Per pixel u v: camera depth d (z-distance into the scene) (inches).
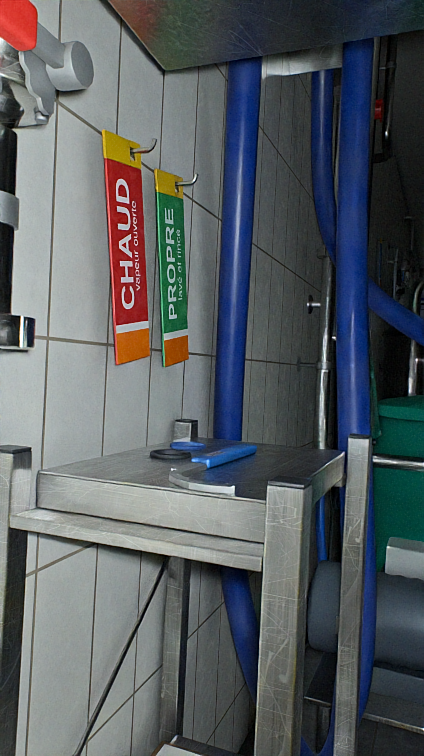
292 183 61.04
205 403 41.85
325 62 56.18
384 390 117.61
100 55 27.54
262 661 17.73
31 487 24.44
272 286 56.20
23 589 22.20
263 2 20.26
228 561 18.14
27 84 16.28
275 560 17.59
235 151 37.74
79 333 27.03
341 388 38.63
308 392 73.75
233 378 41.34
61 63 16.38
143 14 21.32
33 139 23.49
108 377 29.56
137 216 29.45
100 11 27.39
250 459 27.78
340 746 32.82
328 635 53.52
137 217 29.45
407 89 123.15
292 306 63.85
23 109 18.17
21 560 21.99
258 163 50.21
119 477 21.77
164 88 33.60
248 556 17.93
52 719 26.78
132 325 29.36
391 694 52.59
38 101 16.74
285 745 17.47
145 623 34.87
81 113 26.37
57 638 26.75
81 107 26.35
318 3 20.15
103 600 30.28
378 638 51.97
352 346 38.68
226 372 41.26
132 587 33.12
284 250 59.55
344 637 32.75
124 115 29.74
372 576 35.84
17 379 23.29
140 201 29.68
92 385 28.25
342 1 19.98
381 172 132.52
